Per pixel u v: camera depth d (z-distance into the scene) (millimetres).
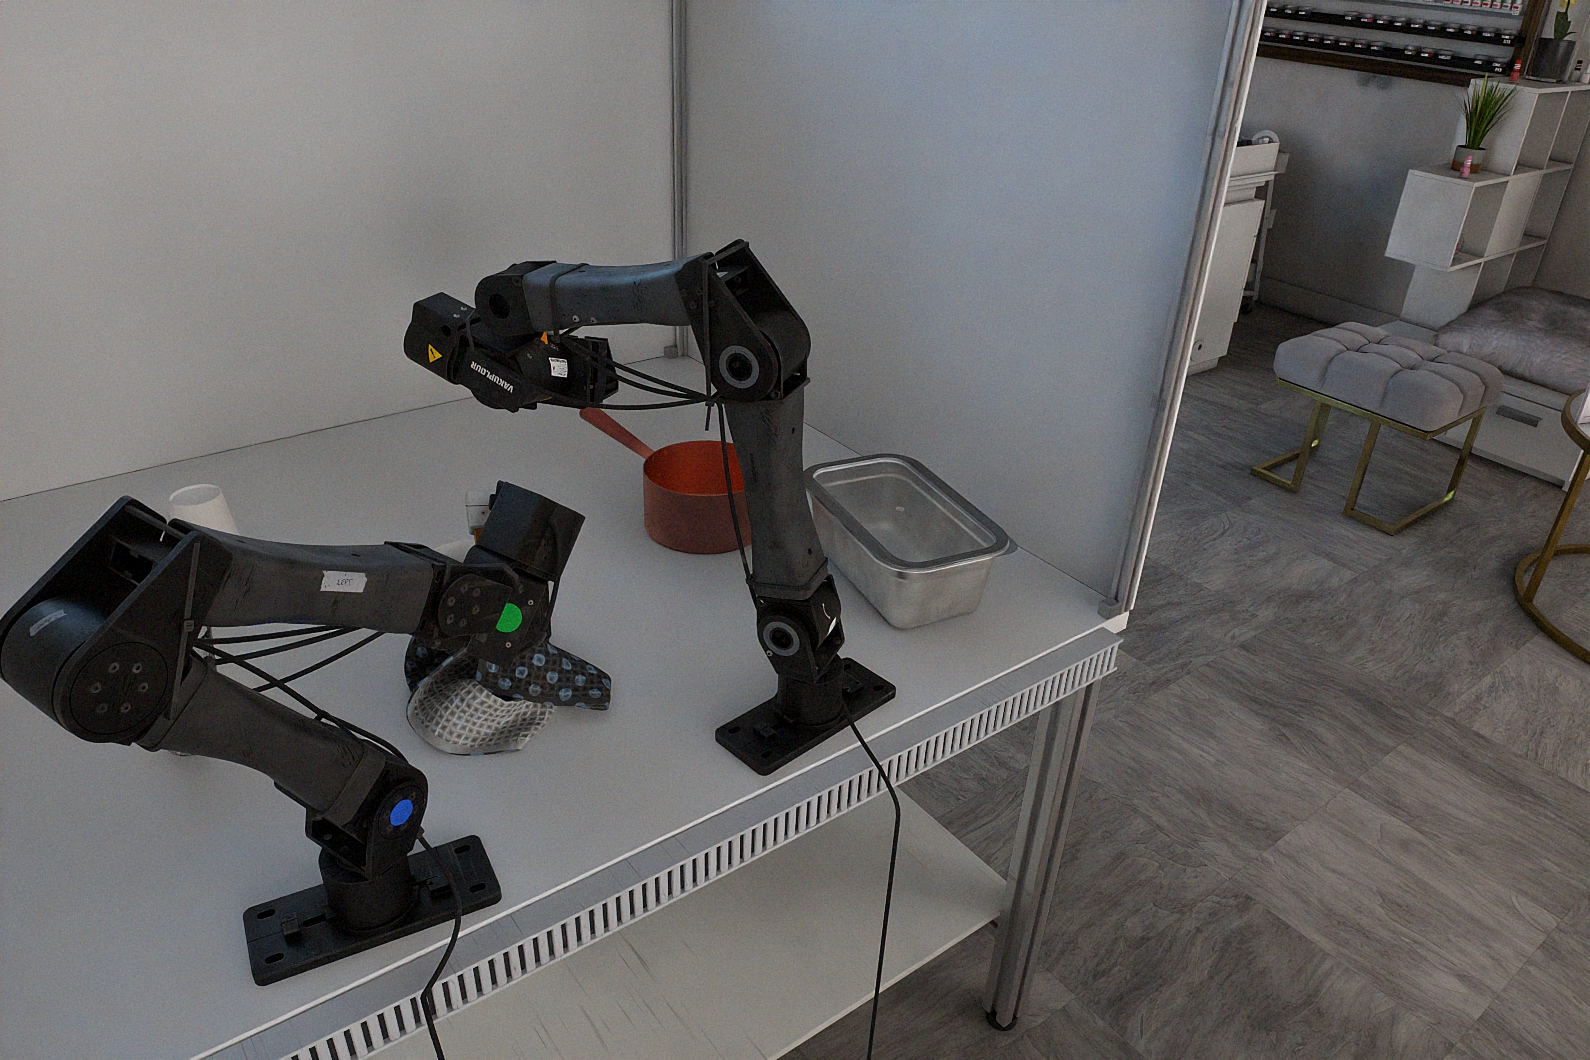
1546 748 2278
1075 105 1159
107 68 1288
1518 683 2481
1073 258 1218
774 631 1021
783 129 1574
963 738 1123
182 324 1461
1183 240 1099
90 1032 752
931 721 1101
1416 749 2263
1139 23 1071
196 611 607
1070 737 1355
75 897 856
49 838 908
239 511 1414
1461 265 3594
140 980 792
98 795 956
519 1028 1360
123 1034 753
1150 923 1840
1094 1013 1681
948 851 1655
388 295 1618
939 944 1502
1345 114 4493
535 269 1012
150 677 594
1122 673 2465
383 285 1607
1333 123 4544
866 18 1377
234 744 662
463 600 795
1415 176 3538
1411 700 2412
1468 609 2756
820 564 1024
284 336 1551
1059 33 1150
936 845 1665
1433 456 3587
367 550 762
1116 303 1187
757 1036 1365
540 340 1054
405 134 1535
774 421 927
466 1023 1363
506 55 1573
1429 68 4162
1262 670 2493
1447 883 1936
